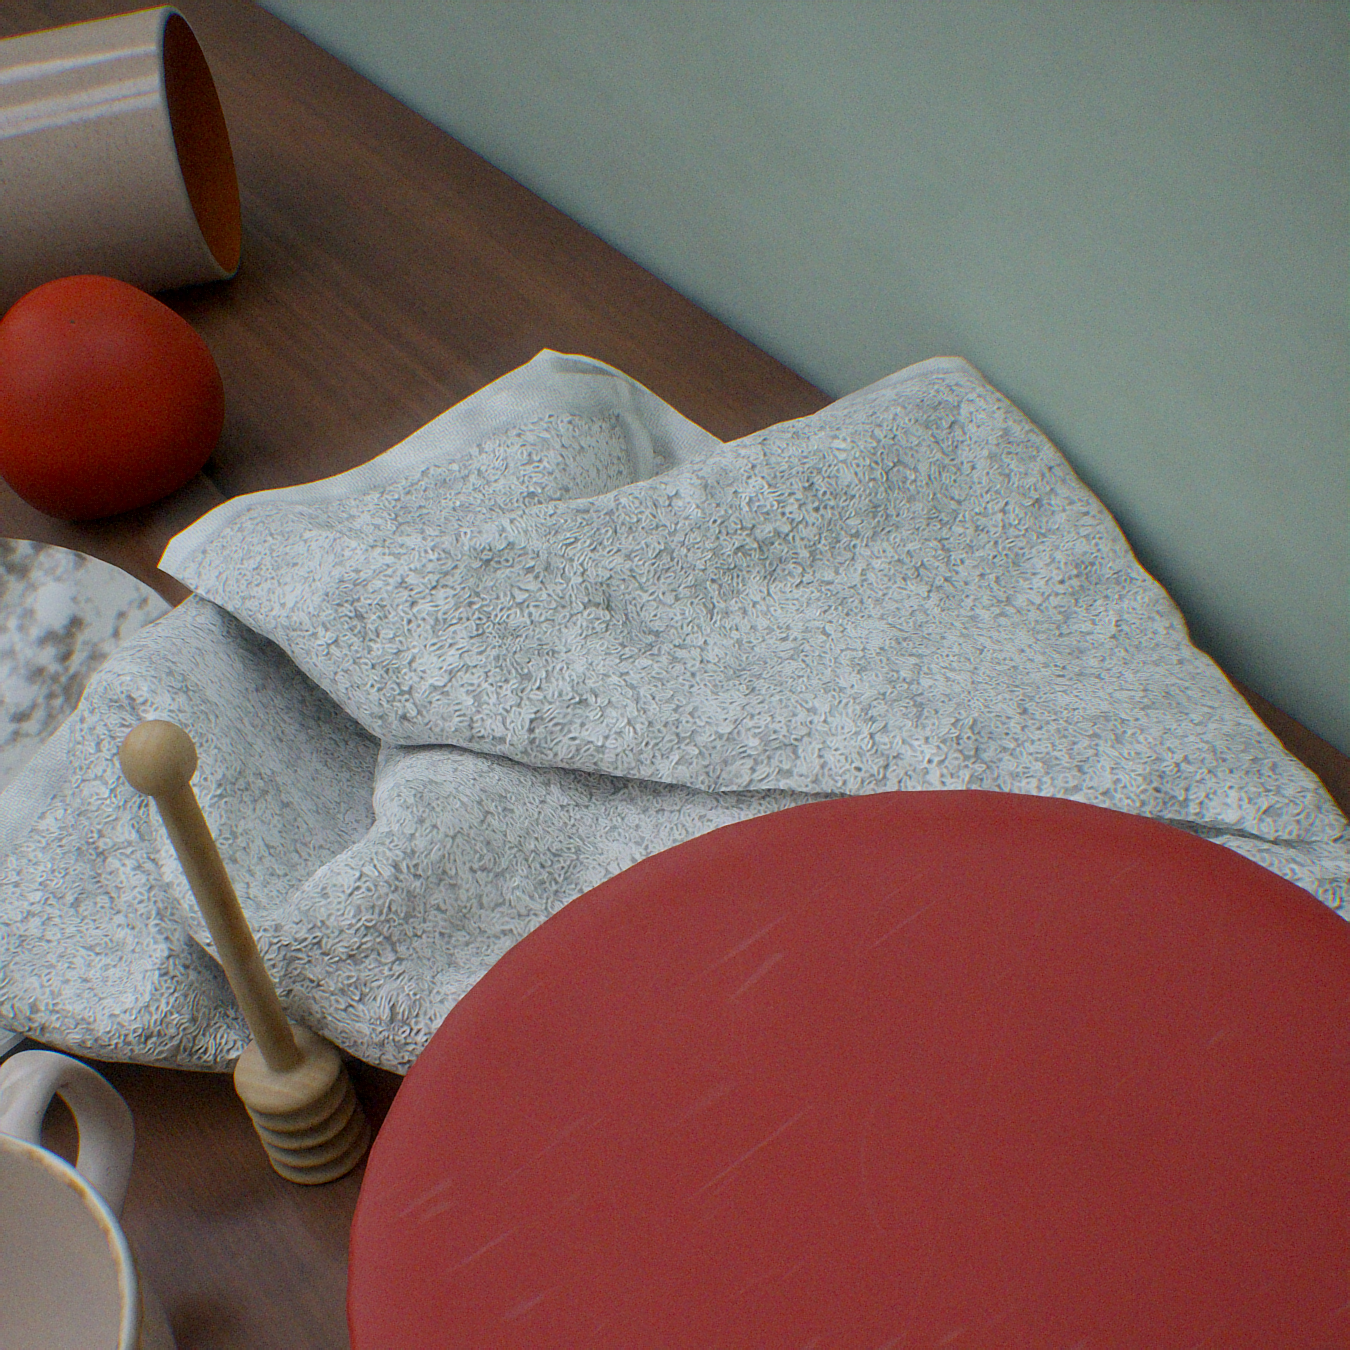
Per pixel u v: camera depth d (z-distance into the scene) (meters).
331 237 0.677
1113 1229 0.286
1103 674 0.448
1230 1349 0.271
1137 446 0.480
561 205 0.687
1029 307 0.489
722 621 0.455
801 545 0.465
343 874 0.402
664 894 0.341
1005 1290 0.283
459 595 0.443
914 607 0.462
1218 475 0.459
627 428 0.521
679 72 0.576
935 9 0.463
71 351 0.555
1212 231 0.421
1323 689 0.464
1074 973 0.317
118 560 0.578
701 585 0.457
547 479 0.490
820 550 0.466
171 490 0.580
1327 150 0.383
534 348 0.612
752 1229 0.296
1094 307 0.468
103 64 0.614
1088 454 0.498
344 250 0.669
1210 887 0.322
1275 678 0.478
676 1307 0.290
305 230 0.683
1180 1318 0.275
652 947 0.335
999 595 0.469
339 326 0.639
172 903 0.414
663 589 0.455
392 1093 0.434
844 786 0.428
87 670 0.526
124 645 0.448
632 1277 0.294
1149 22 0.407
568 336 0.613
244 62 0.777
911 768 0.427
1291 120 0.387
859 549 0.469
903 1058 0.312
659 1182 0.304
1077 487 0.488
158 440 0.565
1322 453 0.426
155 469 0.569
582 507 0.458
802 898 0.336
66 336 0.557
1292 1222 0.282
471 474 0.491
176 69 0.671
